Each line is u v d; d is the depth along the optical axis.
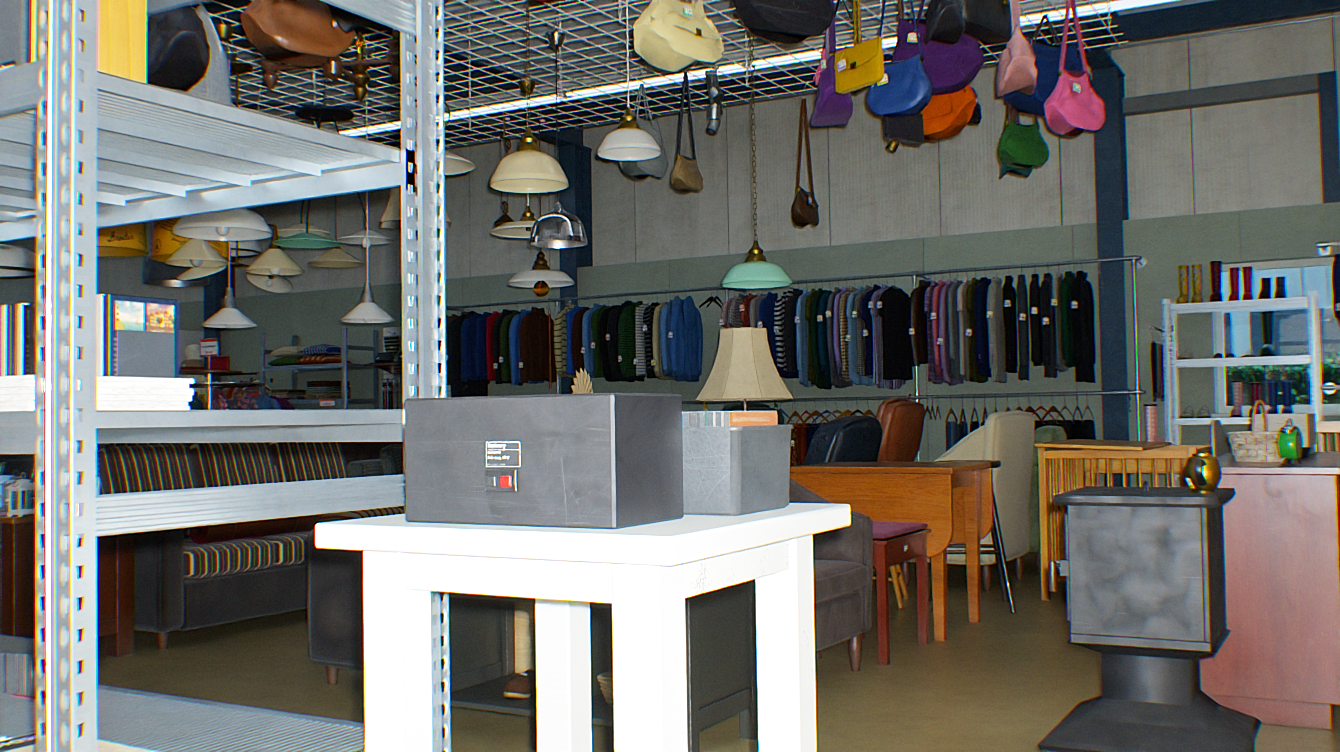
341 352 12.988
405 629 1.516
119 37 1.556
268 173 1.980
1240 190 9.449
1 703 2.045
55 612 1.311
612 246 12.189
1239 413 9.030
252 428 2.009
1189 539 2.659
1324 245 8.709
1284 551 3.856
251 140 1.751
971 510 5.915
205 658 5.277
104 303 1.980
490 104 10.071
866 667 4.885
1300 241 9.113
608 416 1.382
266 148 1.807
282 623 6.183
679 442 1.508
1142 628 2.701
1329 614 3.790
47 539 1.315
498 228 6.491
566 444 1.408
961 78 4.855
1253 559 3.898
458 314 12.922
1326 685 3.788
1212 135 9.556
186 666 5.105
